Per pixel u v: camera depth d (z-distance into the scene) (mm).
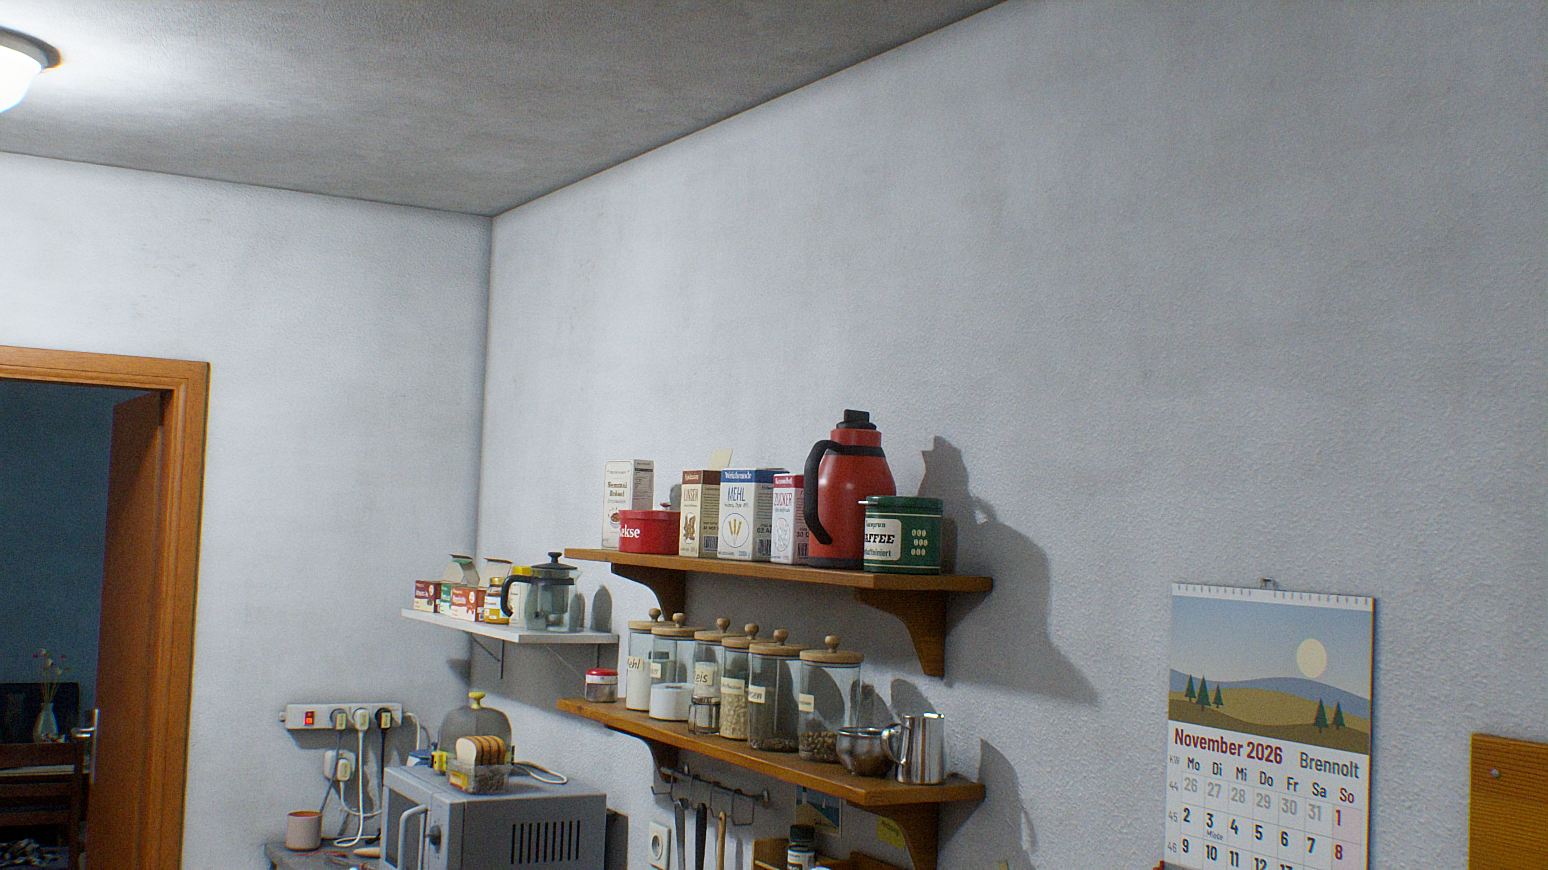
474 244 4219
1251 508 1883
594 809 3269
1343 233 1789
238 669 3904
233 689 3898
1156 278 2045
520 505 3944
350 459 4048
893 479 2426
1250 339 1900
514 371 4036
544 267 3900
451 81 2918
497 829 3169
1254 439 1885
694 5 2432
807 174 2826
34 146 3606
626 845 3303
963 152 2424
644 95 2960
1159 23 2068
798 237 2840
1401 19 1738
